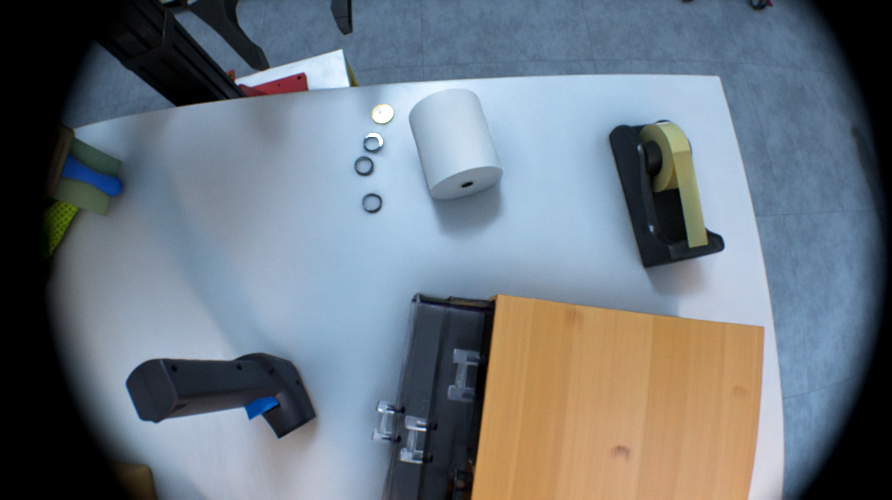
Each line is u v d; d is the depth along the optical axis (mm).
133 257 369
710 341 247
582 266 370
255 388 270
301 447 334
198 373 220
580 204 383
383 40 1273
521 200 383
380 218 379
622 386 241
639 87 411
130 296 360
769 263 1124
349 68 762
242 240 373
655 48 1277
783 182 1180
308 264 369
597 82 411
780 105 1241
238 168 389
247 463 330
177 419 337
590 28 1290
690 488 227
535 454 233
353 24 1287
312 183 386
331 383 347
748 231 378
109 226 375
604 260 371
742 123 1222
